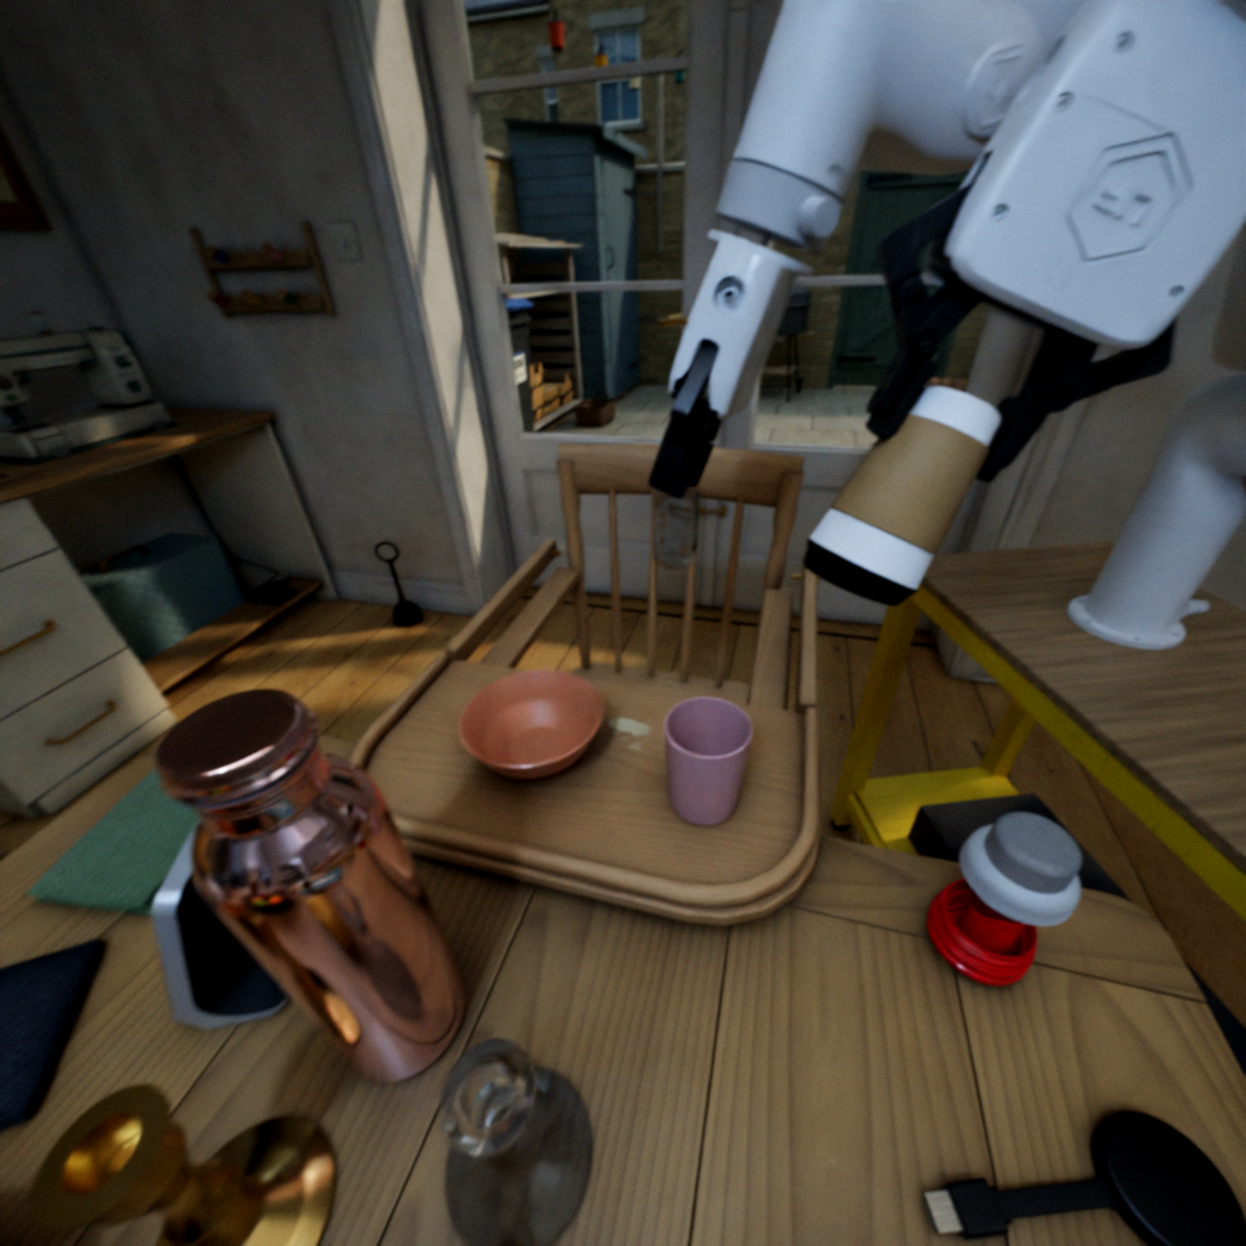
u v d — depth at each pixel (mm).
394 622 2120
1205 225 214
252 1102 323
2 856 1325
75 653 1430
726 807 428
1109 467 1357
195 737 206
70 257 1725
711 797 413
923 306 255
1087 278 227
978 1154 295
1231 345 543
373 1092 325
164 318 1818
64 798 1441
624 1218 279
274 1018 359
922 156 332
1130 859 1233
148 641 1841
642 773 484
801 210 326
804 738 503
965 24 289
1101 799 1368
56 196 1675
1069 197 215
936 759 1490
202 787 193
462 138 1523
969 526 1715
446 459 1818
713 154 1403
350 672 1889
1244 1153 293
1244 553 1384
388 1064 310
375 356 1699
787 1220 277
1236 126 199
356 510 2060
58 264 1700
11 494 1264
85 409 1632
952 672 1767
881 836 1132
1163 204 213
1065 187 213
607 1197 286
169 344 1869
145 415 1657
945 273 269
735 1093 320
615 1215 280
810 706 533
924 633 1971
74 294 1746
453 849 427
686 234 1514
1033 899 309
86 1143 214
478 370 1857
